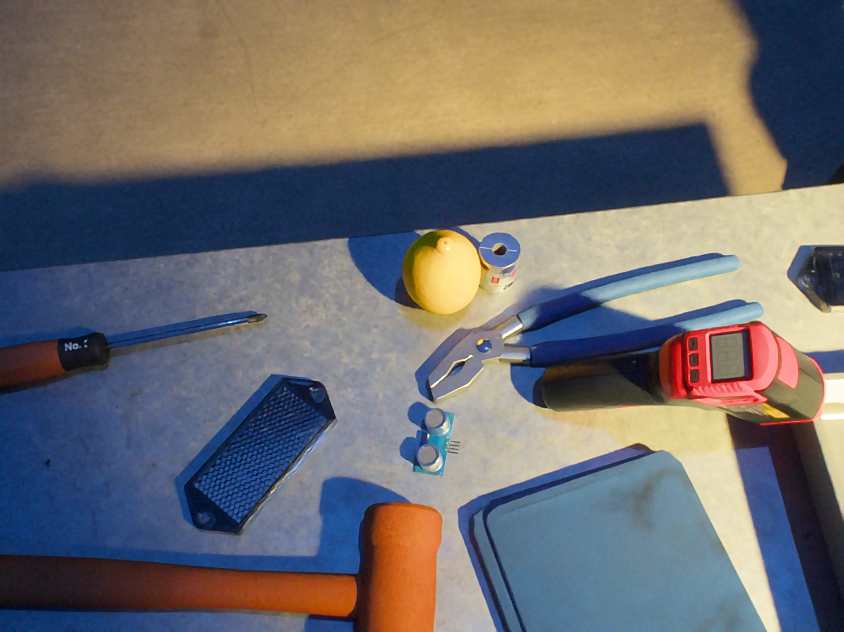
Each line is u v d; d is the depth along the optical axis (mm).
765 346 450
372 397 578
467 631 512
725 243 625
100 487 555
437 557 530
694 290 609
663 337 581
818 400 504
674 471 536
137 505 549
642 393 509
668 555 513
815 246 623
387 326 601
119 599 499
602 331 596
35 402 582
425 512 498
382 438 565
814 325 595
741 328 462
